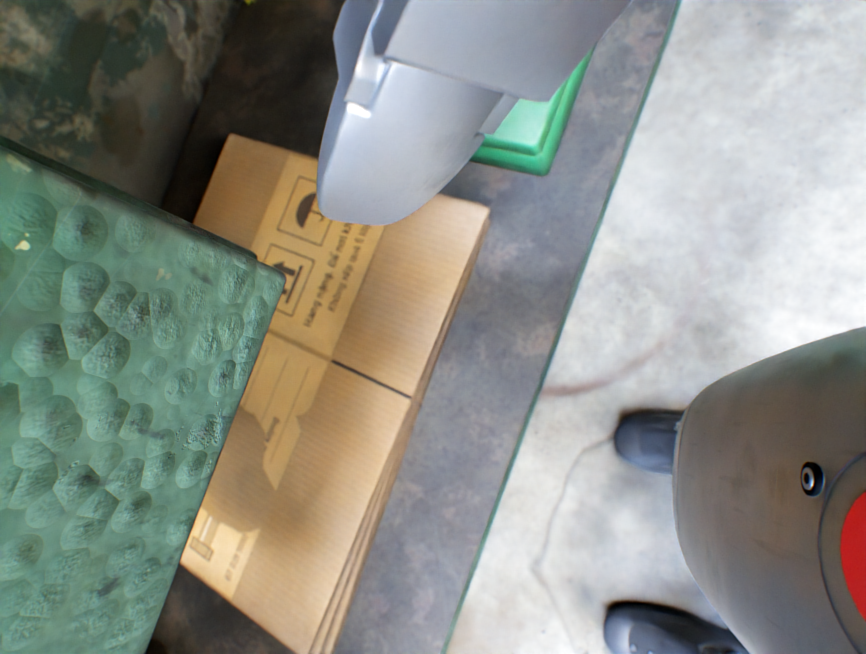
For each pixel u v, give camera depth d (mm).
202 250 134
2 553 113
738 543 137
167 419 141
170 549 157
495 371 599
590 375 755
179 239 127
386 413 593
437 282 599
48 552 122
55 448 116
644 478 708
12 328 101
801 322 675
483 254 628
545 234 605
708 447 166
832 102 704
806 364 124
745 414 144
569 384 763
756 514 128
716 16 775
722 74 759
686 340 718
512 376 592
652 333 735
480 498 582
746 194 722
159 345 132
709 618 657
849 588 96
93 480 127
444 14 63
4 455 107
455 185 656
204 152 818
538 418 770
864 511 94
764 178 717
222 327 148
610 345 752
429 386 624
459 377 613
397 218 111
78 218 106
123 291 119
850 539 97
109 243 113
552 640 715
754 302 697
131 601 150
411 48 66
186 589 698
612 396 740
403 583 597
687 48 782
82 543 130
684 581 673
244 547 630
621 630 669
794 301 681
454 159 93
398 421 586
